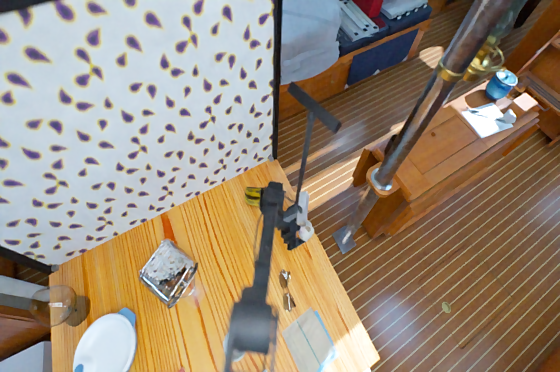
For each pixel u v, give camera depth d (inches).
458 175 50.26
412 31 95.72
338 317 36.42
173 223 42.27
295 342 34.64
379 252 71.88
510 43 116.49
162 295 34.48
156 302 36.84
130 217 39.68
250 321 15.48
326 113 24.01
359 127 92.32
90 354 33.18
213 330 35.38
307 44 69.79
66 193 30.71
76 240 37.14
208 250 40.37
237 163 44.15
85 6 19.80
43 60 20.79
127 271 38.70
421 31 100.31
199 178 41.69
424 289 67.67
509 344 62.29
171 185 39.38
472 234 74.83
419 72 106.36
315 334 35.10
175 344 34.55
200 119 33.30
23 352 55.54
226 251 40.36
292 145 88.10
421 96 33.45
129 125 28.73
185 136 34.01
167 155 34.71
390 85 102.50
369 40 88.23
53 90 22.61
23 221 30.37
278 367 33.61
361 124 92.98
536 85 88.67
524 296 67.35
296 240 33.79
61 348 34.09
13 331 52.40
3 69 19.92
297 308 36.85
